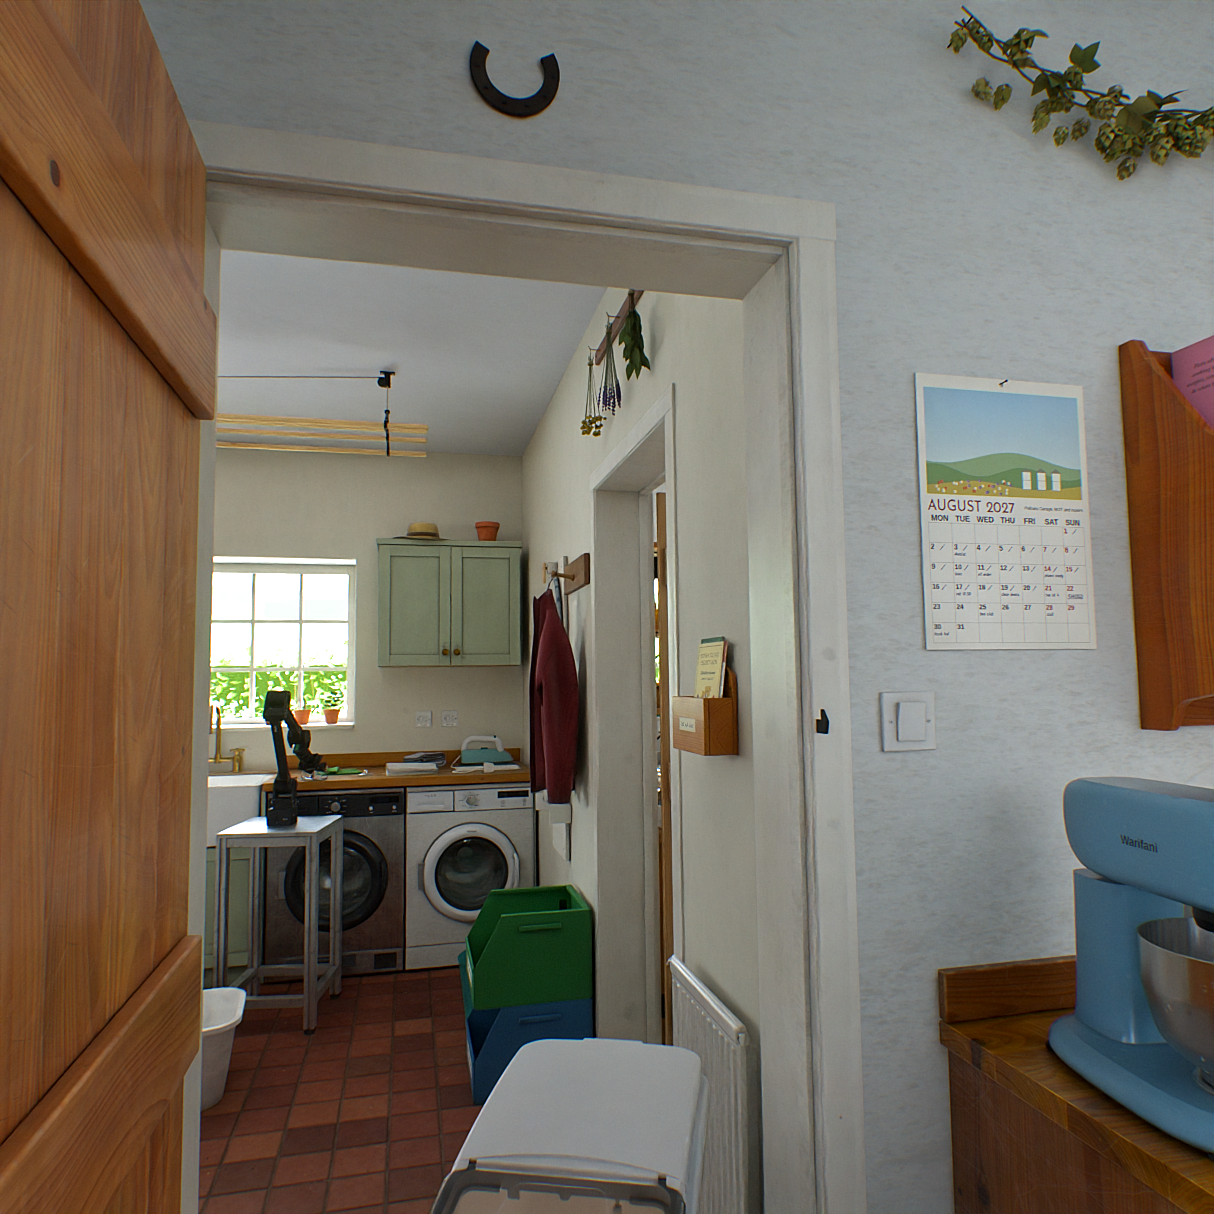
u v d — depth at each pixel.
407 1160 2.392
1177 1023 0.908
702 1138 1.209
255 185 1.098
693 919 1.885
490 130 1.162
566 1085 1.282
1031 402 1.329
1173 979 0.905
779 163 1.262
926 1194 1.191
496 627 4.407
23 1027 0.564
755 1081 1.534
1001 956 1.247
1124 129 1.360
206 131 1.068
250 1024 3.355
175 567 0.924
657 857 2.856
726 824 1.693
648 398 2.267
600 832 2.817
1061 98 1.327
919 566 1.267
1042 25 1.396
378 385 3.471
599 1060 1.366
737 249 1.254
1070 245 1.375
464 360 3.353
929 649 1.253
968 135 1.345
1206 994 0.875
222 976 3.246
